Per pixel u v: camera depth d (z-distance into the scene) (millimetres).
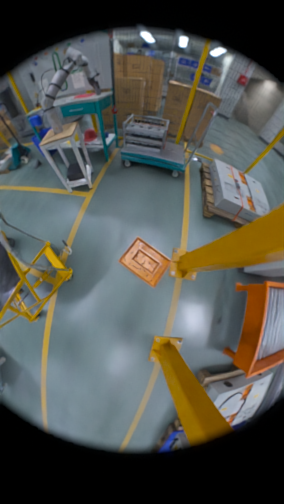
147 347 874
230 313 987
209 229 1279
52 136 666
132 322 949
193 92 696
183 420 183
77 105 728
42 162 1544
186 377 439
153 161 1284
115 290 1032
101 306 977
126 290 1038
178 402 293
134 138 1092
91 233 1185
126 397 650
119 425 455
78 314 934
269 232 261
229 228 1307
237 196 1083
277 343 574
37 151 1678
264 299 637
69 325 889
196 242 1219
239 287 1038
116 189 1371
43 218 1209
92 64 459
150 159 1292
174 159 1220
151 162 1303
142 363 814
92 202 1299
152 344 886
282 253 223
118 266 1101
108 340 878
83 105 736
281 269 647
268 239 262
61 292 983
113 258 1122
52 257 978
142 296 1029
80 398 588
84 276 1051
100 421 463
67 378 674
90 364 772
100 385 690
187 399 271
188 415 190
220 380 615
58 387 605
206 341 893
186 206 1352
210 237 1248
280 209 220
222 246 519
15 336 740
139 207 1307
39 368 659
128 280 1067
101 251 1135
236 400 375
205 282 1091
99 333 893
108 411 549
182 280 1090
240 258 383
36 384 557
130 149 1236
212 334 917
